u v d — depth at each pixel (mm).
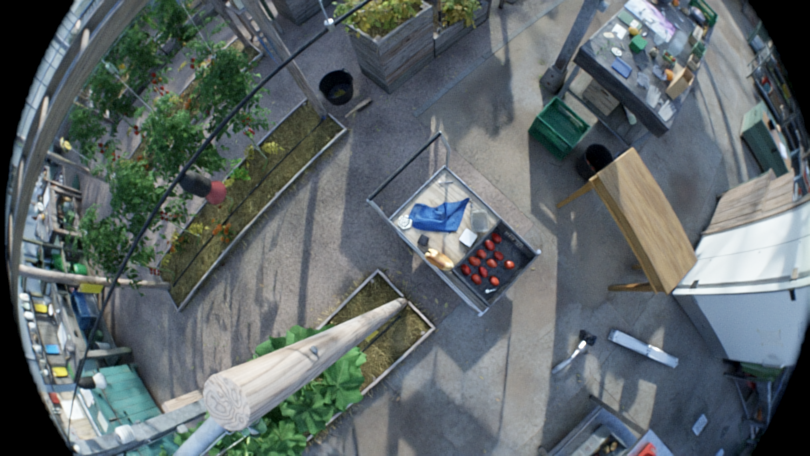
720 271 1644
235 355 2427
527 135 2568
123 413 1796
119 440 827
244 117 1833
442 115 2658
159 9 1701
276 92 2856
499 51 2744
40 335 1389
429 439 2194
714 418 1870
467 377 2267
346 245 2520
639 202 1626
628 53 1815
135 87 2201
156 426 1153
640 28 1856
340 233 2541
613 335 2149
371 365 2280
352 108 2740
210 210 2625
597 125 2537
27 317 1183
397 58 2362
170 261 2571
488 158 2556
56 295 1789
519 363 2252
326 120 2686
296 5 2732
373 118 2702
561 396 2167
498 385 2234
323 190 2620
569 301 2302
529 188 2485
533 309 2316
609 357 2184
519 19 2809
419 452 2178
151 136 1489
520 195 2481
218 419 303
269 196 2598
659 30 1842
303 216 2594
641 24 1846
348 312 2371
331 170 2646
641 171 1657
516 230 2434
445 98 2686
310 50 2922
